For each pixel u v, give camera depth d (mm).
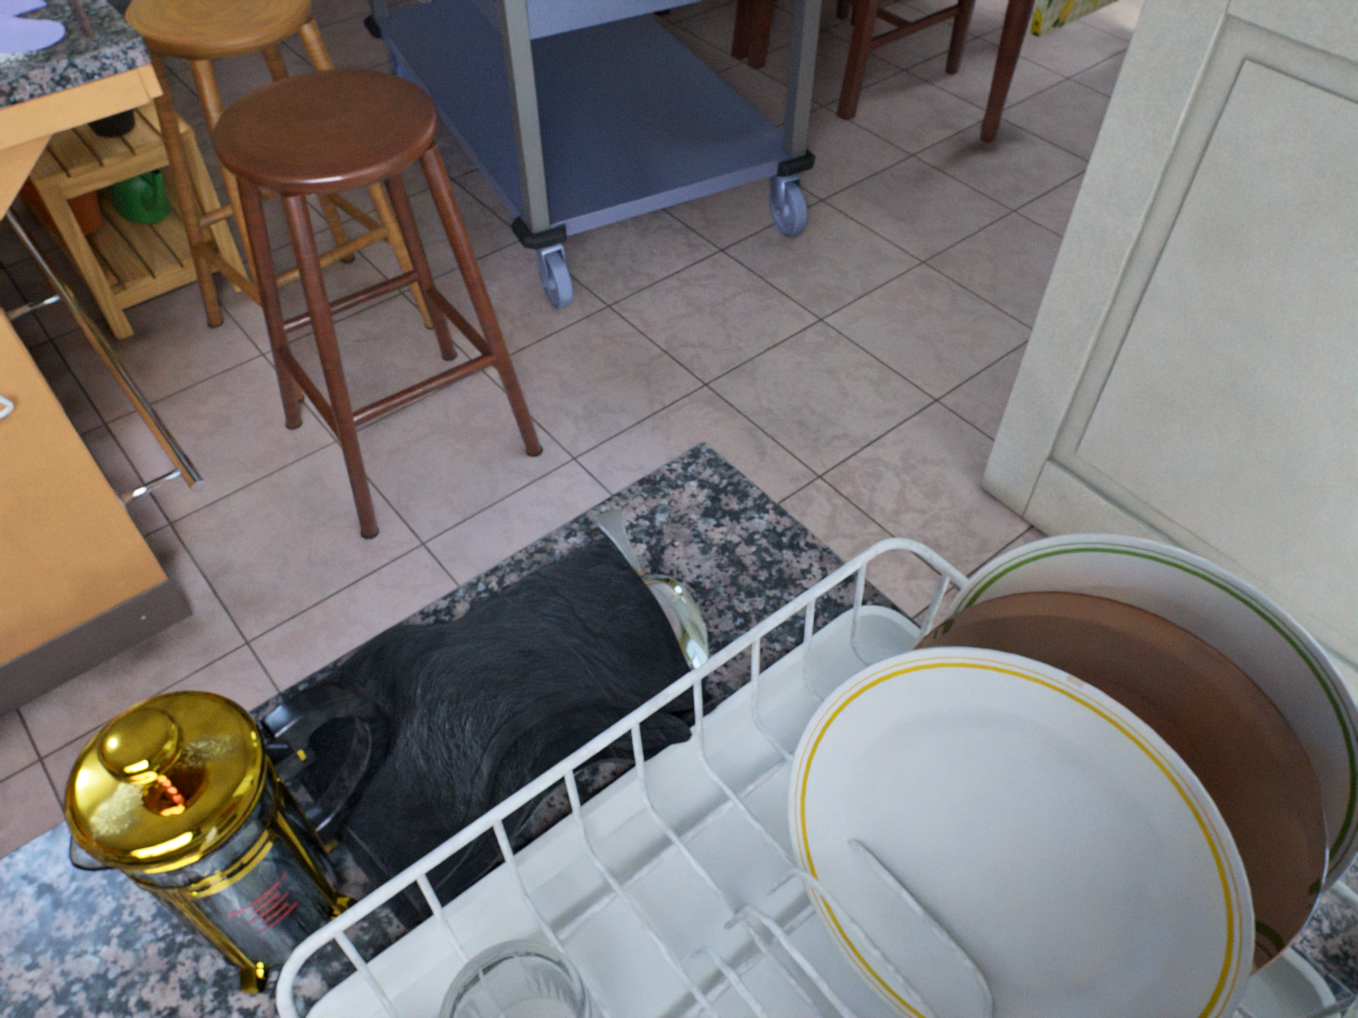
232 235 2423
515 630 598
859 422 2015
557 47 2630
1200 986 392
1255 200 1250
